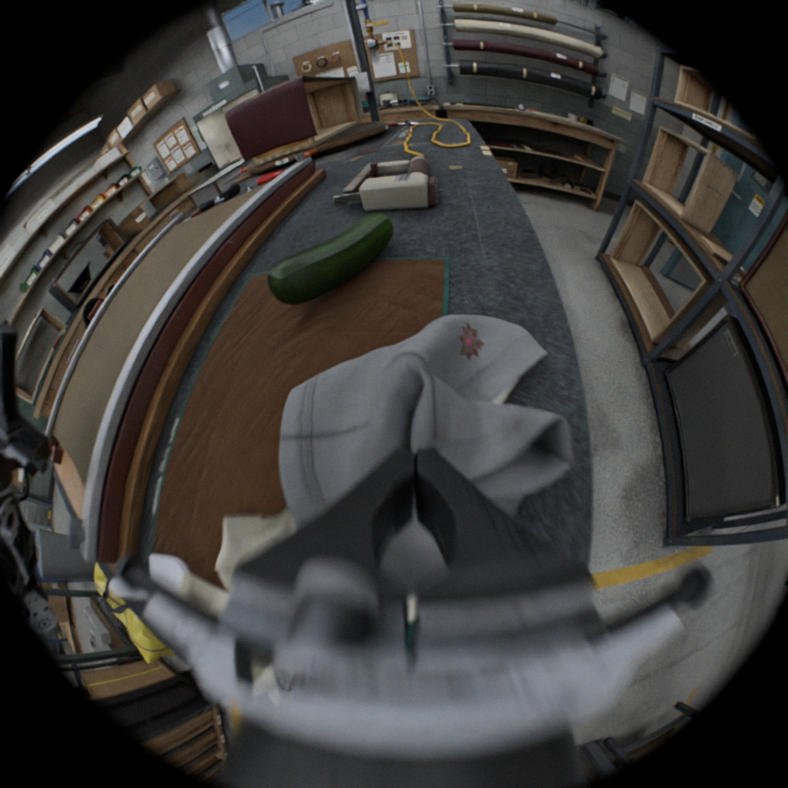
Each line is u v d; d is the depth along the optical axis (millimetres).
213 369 217
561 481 138
